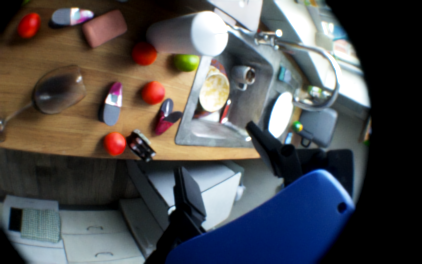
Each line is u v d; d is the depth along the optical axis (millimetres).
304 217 51
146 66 427
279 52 676
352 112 916
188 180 138
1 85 247
